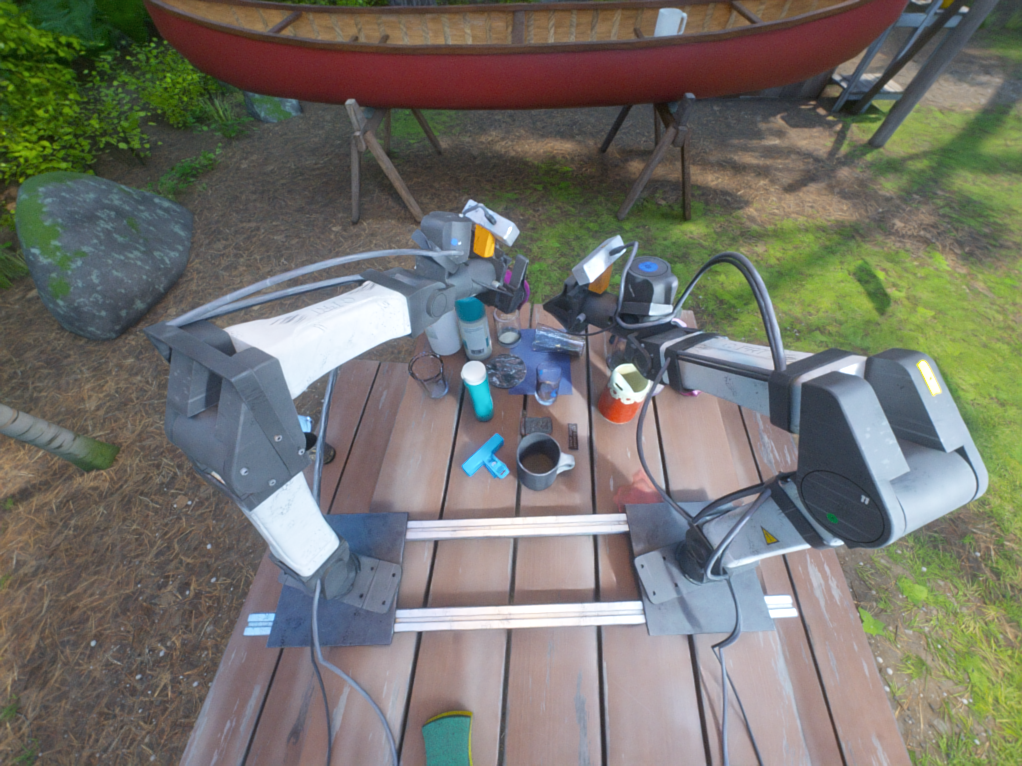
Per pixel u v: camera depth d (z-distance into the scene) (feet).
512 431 2.381
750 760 1.509
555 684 1.665
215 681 2.503
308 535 1.320
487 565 1.947
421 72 5.797
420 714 1.617
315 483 1.610
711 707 1.606
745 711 1.595
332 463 3.377
